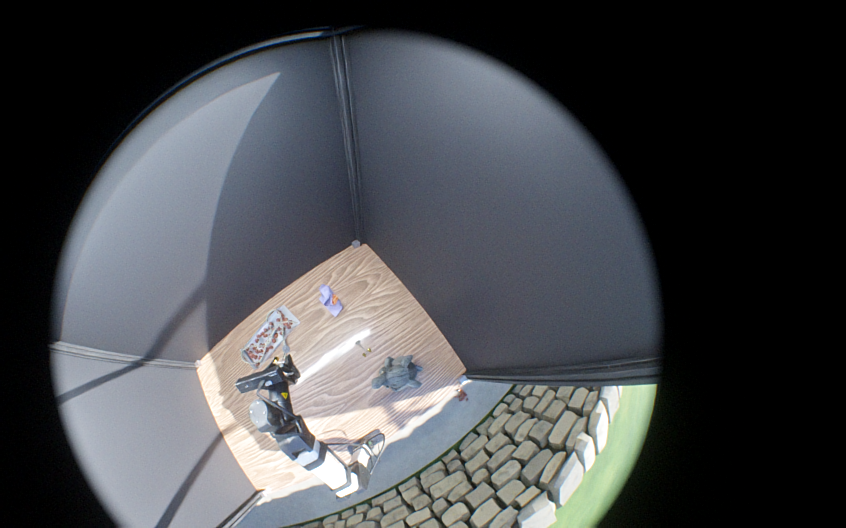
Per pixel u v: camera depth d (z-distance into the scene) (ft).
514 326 1.284
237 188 1.221
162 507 0.687
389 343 2.918
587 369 0.578
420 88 0.406
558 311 0.759
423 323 2.937
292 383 1.490
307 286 3.266
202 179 0.880
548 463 1.568
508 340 1.447
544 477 1.418
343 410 2.751
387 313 3.025
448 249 1.564
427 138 0.779
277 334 3.074
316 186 1.784
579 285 0.519
